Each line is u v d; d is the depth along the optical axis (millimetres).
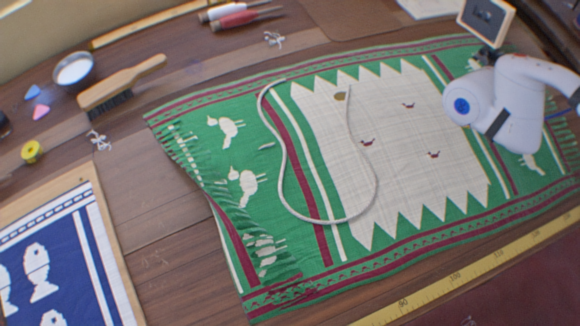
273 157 761
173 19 867
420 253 717
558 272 1566
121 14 880
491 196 742
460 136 783
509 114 510
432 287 702
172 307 687
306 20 866
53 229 701
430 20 883
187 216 729
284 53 834
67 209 711
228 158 758
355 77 818
